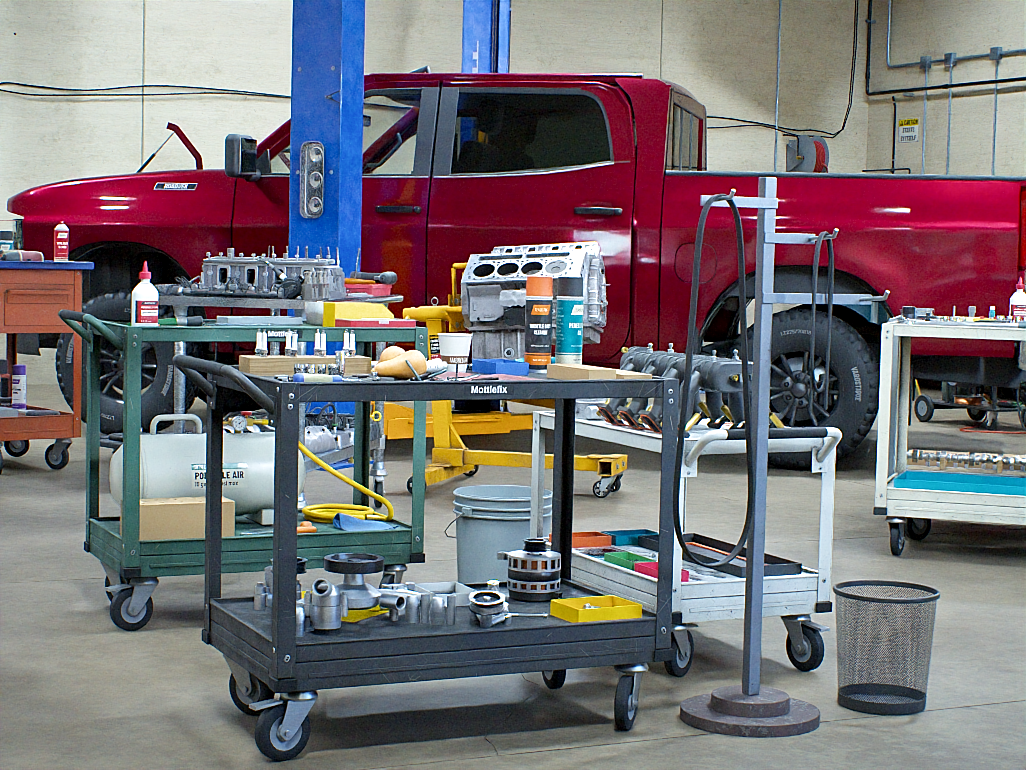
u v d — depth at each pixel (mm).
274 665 3943
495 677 4827
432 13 15345
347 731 4252
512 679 4809
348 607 4173
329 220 9290
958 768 4057
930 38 16407
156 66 14406
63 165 14160
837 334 9548
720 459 10112
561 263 8398
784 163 16900
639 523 7644
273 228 10154
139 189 10363
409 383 4008
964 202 9384
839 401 9594
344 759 4018
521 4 15679
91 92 14209
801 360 9737
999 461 7427
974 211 9370
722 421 5161
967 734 4351
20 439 8739
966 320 7491
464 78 10136
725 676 4899
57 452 8942
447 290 9981
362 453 6034
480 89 10078
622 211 9750
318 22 9264
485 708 4497
